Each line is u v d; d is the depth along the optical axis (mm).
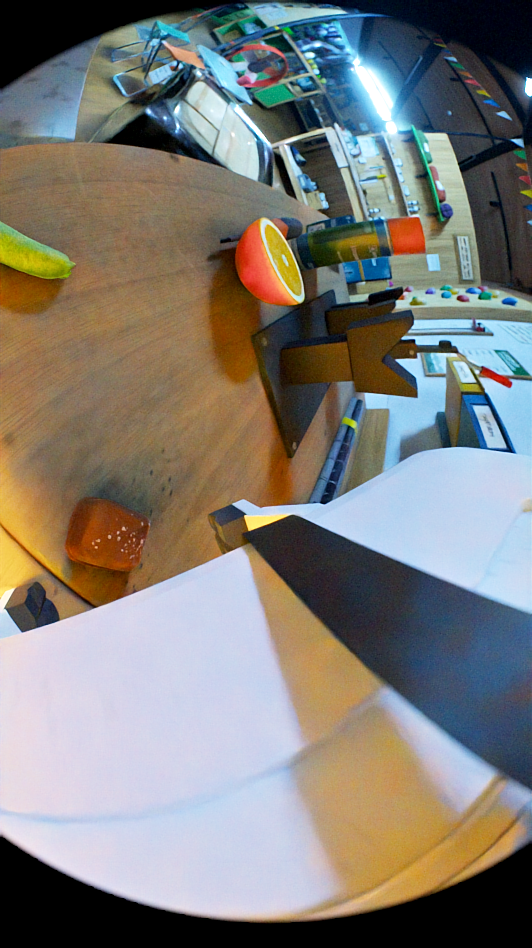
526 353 863
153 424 137
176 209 125
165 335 138
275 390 246
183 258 140
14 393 72
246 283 179
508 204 1783
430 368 912
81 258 84
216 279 171
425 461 66
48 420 86
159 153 96
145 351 127
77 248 81
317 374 253
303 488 334
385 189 2090
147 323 126
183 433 157
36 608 58
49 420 87
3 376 67
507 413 610
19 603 53
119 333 112
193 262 148
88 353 99
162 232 121
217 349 180
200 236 149
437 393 789
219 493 189
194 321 157
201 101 434
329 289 434
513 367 769
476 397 404
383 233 235
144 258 115
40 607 62
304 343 245
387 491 56
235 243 185
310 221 353
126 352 117
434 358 978
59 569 89
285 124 2218
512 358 826
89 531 90
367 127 2495
